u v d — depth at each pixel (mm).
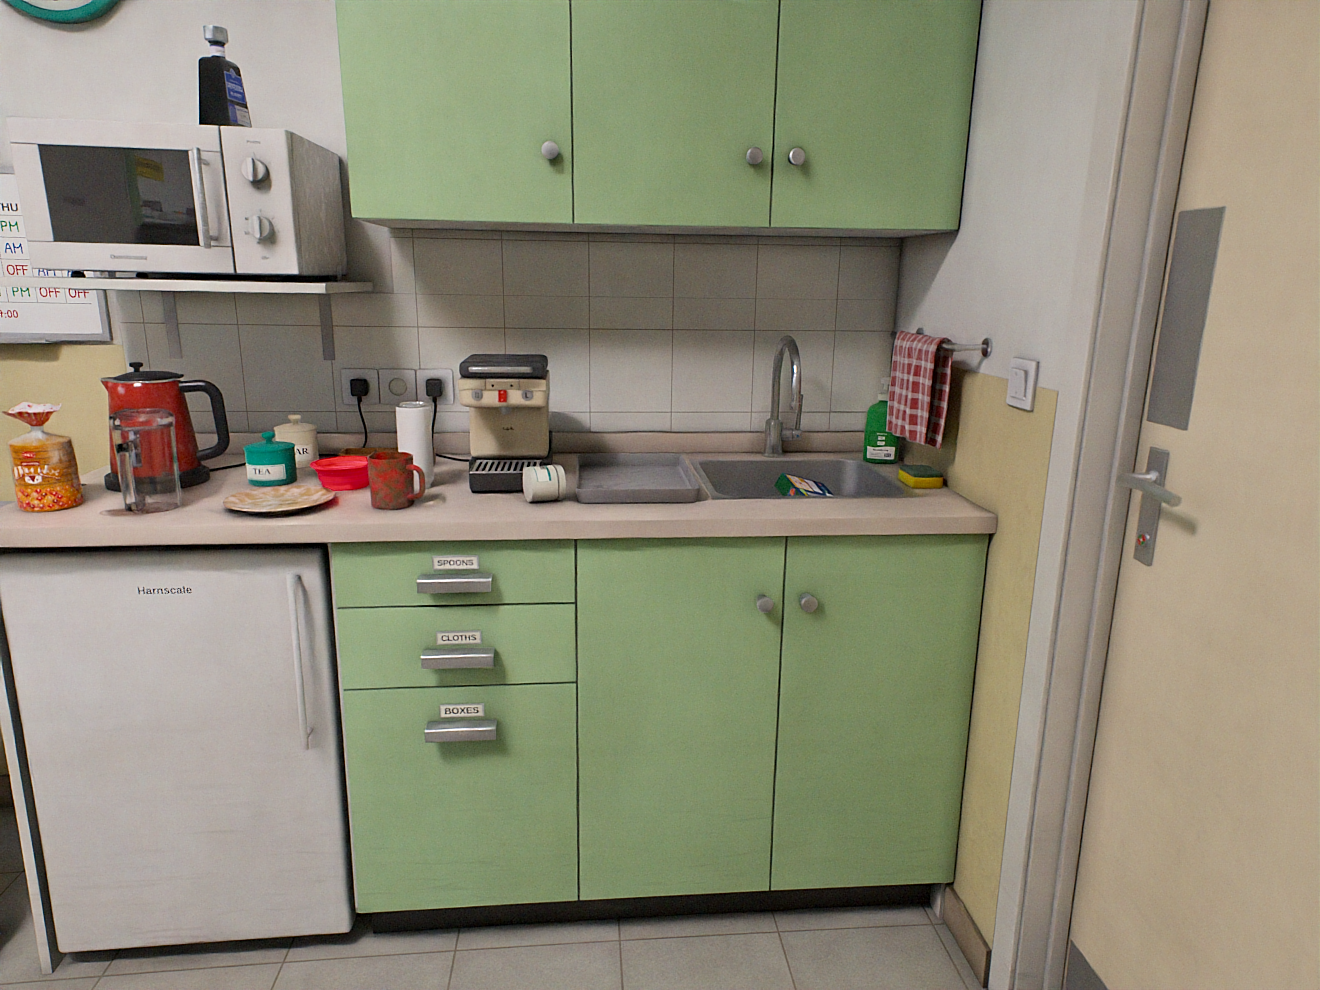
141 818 1647
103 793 1628
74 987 1676
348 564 1548
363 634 1582
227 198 1601
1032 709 1484
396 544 1547
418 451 1719
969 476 1736
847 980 1702
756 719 1696
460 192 1669
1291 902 1073
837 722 1714
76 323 1964
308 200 1698
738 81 1667
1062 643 1425
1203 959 1224
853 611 1660
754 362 2131
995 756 1641
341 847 1702
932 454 1917
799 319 2116
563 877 1741
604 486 1787
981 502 1685
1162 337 1286
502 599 1590
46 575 1523
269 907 1716
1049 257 1442
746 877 1780
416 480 1731
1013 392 1535
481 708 1635
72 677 1570
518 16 1607
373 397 2063
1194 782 1233
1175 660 1266
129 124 1552
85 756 1608
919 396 1788
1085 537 1384
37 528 1465
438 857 1705
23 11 1825
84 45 1848
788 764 1726
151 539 1486
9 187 1888
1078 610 1414
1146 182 1258
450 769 1662
